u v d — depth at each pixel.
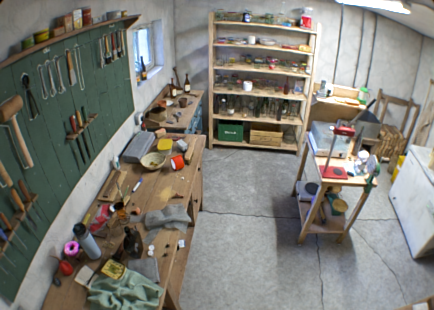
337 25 2.538
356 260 2.007
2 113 0.587
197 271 2.017
